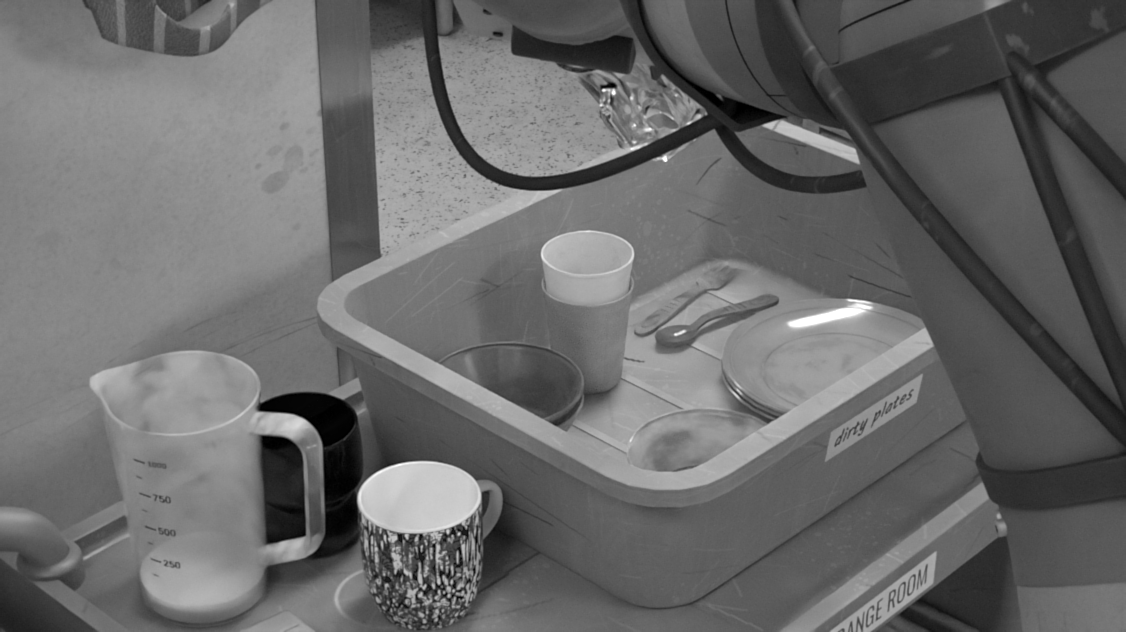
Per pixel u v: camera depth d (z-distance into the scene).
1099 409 0.650
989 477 0.716
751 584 1.576
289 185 1.801
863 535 1.626
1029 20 0.644
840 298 1.904
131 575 1.584
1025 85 0.639
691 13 0.863
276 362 1.867
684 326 1.863
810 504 1.613
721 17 0.850
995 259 0.669
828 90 0.663
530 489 1.567
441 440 1.623
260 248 1.805
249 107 1.740
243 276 1.804
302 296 1.858
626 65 1.235
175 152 1.706
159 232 1.726
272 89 1.749
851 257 1.884
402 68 4.522
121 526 1.625
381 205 4.000
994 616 2.036
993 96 0.655
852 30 0.700
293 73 1.757
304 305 1.864
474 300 1.769
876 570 1.563
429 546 1.481
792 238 1.924
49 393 1.711
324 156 1.815
